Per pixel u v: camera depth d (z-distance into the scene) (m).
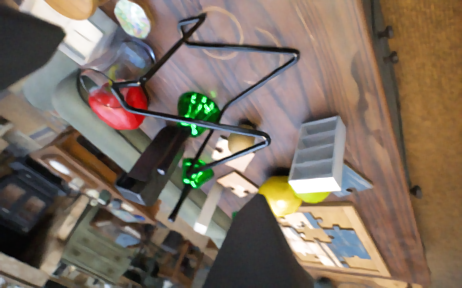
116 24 0.339
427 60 1.011
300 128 0.370
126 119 0.393
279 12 0.261
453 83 1.042
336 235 0.555
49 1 0.190
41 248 3.549
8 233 3.396
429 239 1.911
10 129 3.154
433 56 0.993
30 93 1.070
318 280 1.049
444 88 1.068
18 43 0.054
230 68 0.333
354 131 0.341
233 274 0.063
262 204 0.075
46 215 4.129
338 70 0.286
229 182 0.546
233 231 0.077
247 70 0.327
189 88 0.386
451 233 1.770
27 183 3.499
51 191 3.699
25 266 3.056
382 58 0.592
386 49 0.872
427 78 1.062
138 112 0.240
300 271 0.054
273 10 0.261
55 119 2.510
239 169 0.495
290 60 0.296
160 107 0.444
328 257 0.659
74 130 2.239
